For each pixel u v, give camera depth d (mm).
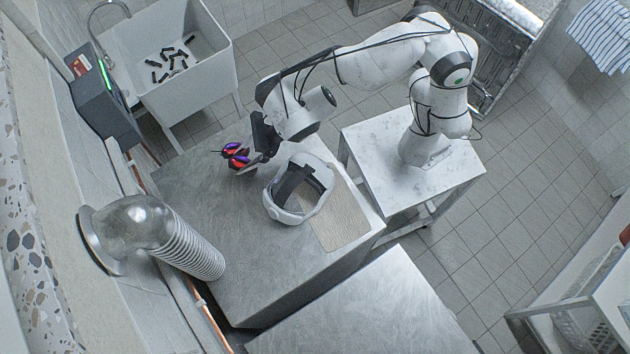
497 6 1719
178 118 1825
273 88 897
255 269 1140
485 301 2019
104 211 609
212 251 1003
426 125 1228
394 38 763
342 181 1253
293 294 1224
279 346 1050
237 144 1275
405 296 1113
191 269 914
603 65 1622
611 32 1509
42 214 468
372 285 1126
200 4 1770
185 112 1821
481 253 2133
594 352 1448
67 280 443
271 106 911
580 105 2291
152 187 1503
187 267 877
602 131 2207
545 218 2219
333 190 1240
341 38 2754
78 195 660
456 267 2102
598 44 1608
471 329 1956
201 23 1960
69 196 611
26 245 375
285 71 872
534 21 1642
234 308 1091
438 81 820
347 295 1114
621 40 1475
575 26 1688
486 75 2138
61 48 1013
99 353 410
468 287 2054
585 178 2336
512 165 2365
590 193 2291
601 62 1639
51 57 812
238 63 2650
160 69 1956
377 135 1480
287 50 2700
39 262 368
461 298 2029
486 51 2005
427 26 810
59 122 728
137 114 1955
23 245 375
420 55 791
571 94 2321
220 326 1191
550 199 2271
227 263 1145
